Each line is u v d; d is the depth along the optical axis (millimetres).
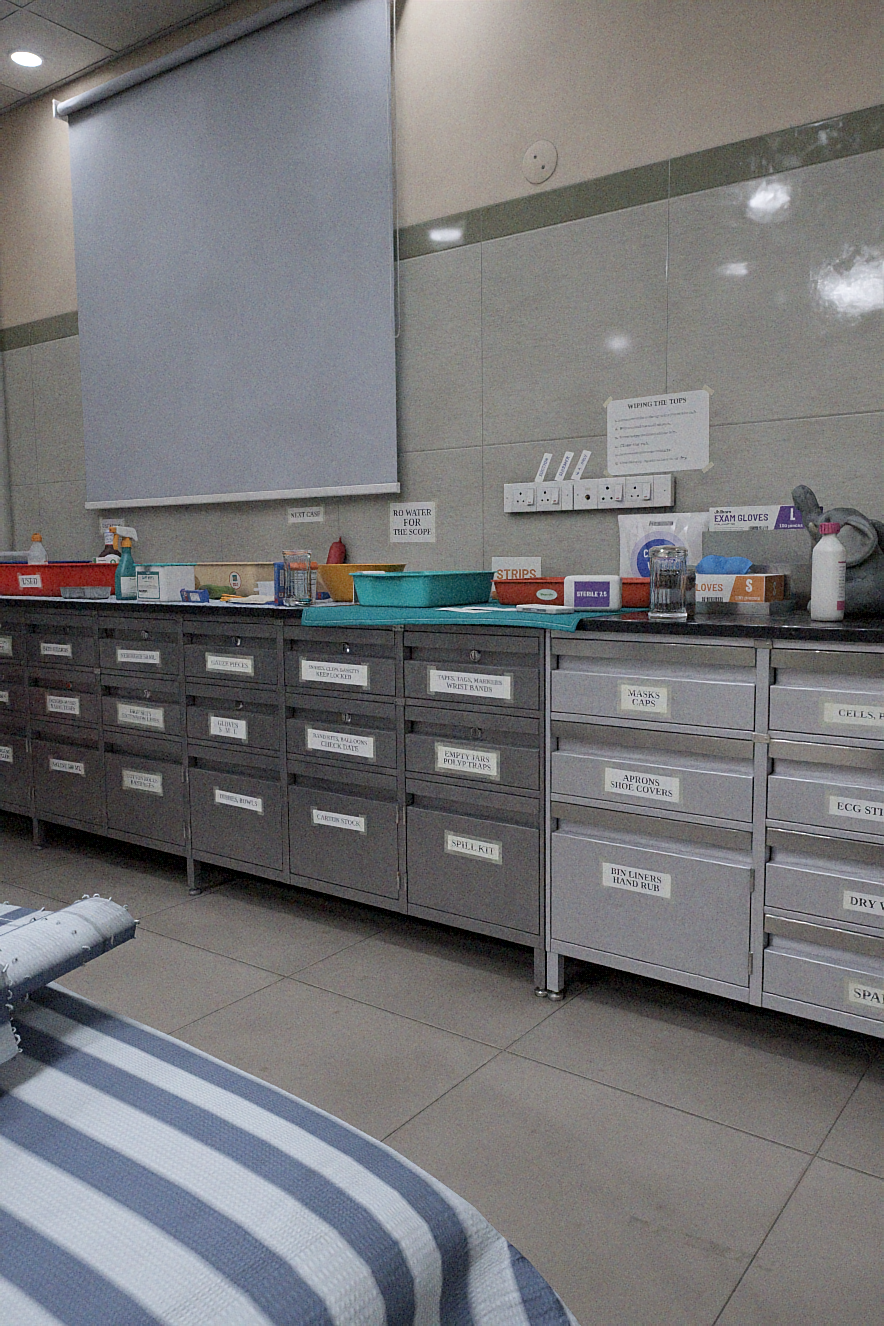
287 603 2547
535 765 2150
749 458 2579
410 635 2319
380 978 2306
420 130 3091
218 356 3616
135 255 3834
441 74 3028
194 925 2649
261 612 2574
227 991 2246
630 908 2046
